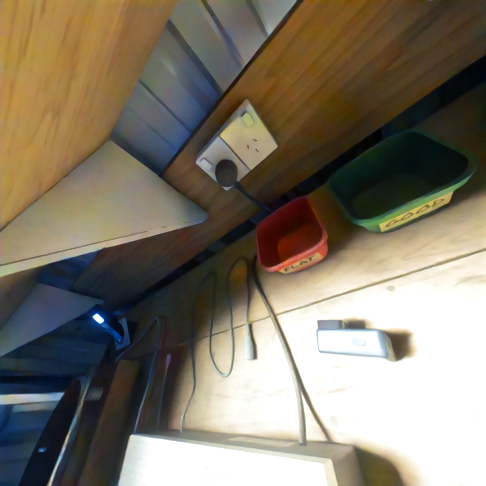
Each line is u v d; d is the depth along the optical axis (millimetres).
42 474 397
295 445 172
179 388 364
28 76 83
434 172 212
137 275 612
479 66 294
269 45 222
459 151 174
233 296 382
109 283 647
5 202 131
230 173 282
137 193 277
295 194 499
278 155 323
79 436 400
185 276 578
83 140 193
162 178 350
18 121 95
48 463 403
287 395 229
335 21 210
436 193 172
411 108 334
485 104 230
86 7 88
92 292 695
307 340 243
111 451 369
